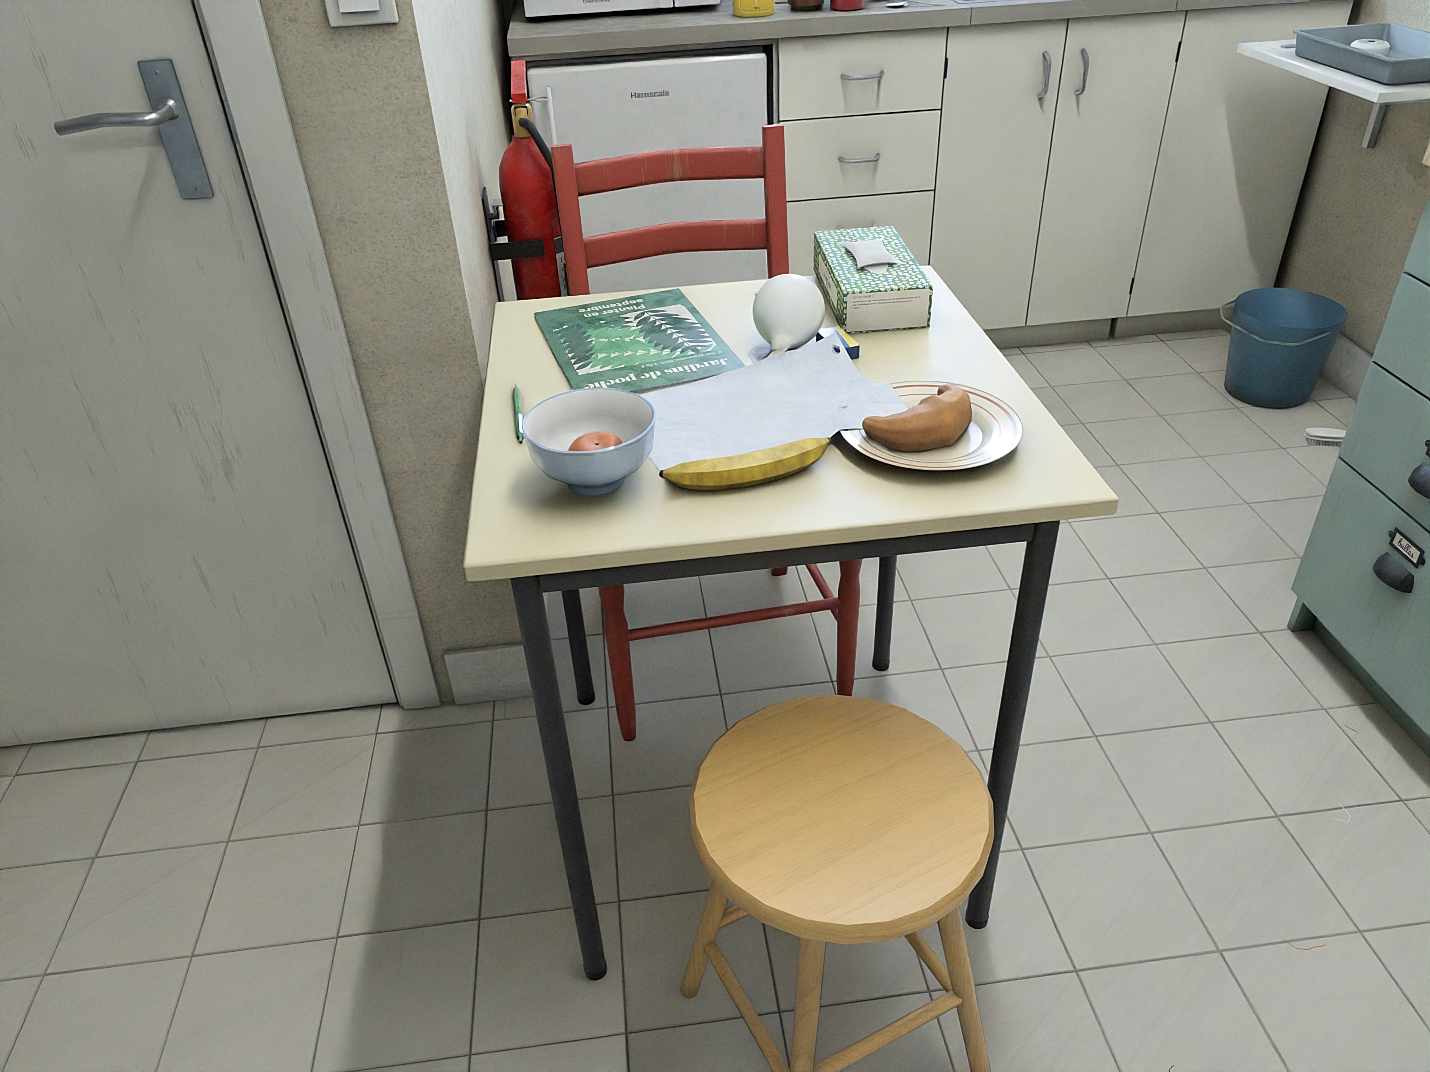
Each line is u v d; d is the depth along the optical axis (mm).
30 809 1733
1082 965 1428
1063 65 2503
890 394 1190
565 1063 1346
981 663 1925
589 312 1443
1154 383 2778
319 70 1292
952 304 1427
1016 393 1212
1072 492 1040
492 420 1212
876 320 1355
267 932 1523
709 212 2596
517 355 1352
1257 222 2794
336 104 1317
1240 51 2420
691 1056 1347
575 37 2324
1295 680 1855
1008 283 2808
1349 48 2114
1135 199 2716
